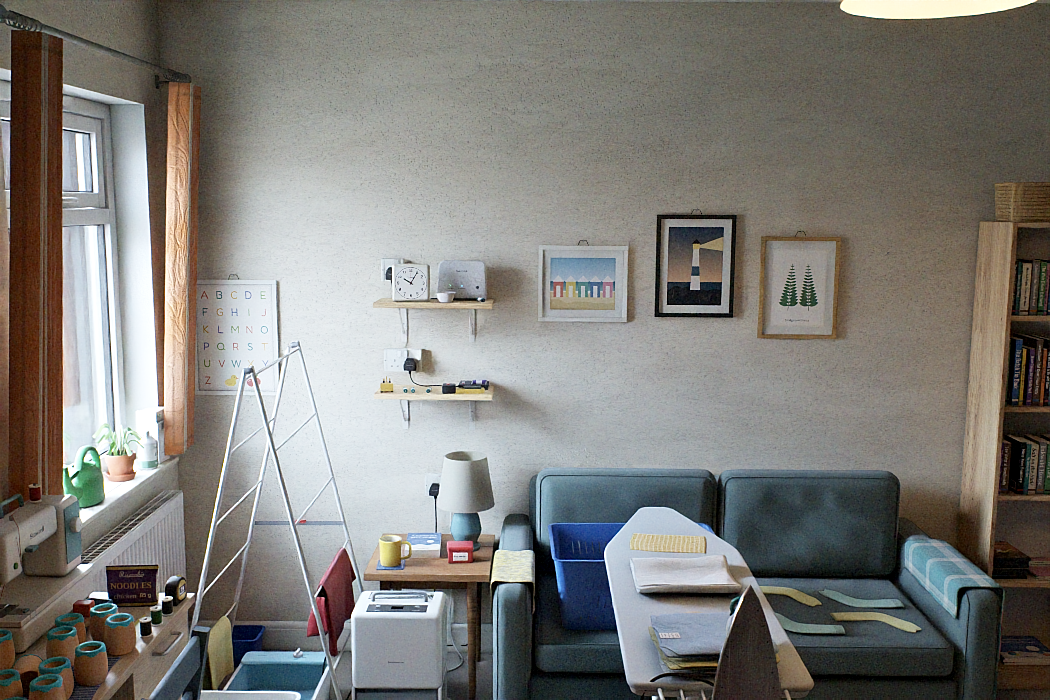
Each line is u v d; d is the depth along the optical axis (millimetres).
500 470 4037
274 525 4079
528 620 3250
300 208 3899
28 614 2428
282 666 3746
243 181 3887
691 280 3914
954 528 4050
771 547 3761
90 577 2745
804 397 3981
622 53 3804
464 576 3614
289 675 3748
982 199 3865
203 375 3988
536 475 3967
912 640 3263
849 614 3429
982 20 3772
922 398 3977
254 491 4060
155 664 2564
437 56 3813
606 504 3733
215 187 3891
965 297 3919
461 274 3852
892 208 3874
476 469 3779
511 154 3861
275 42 3812
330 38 3808
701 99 3824
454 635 4121
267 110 3848
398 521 4071
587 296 3927
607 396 3989
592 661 3245
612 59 3807
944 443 4001
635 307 3938
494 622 3260
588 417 4002
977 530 3855
